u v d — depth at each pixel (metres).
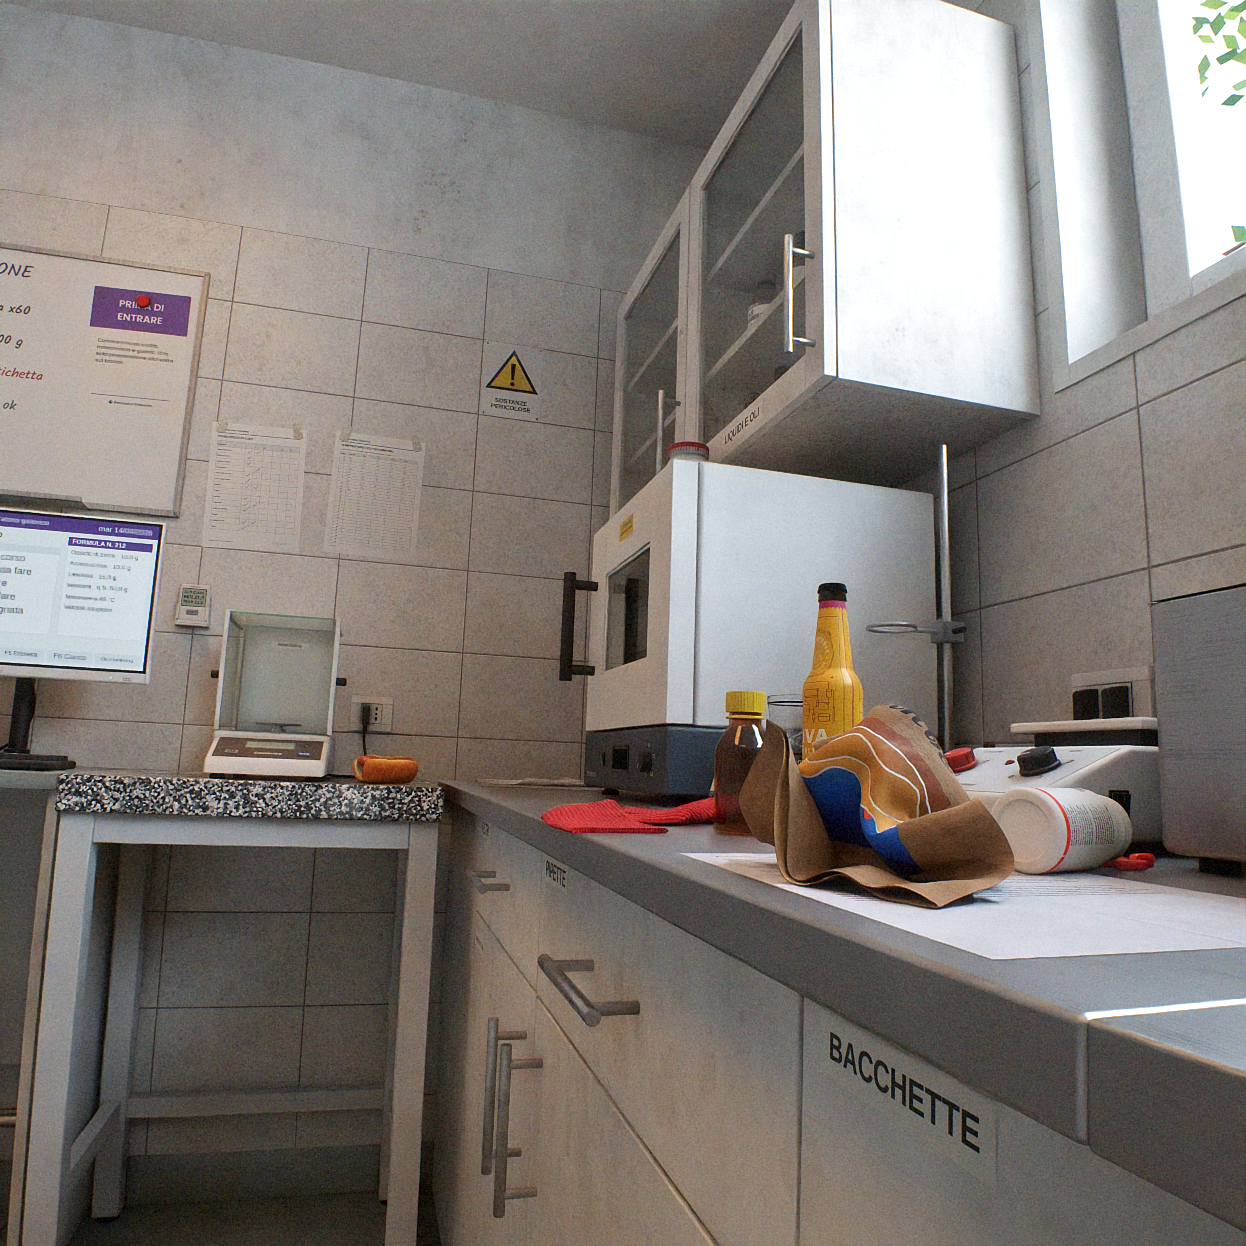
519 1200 0.940
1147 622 0.990
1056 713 1.117
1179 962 0.250
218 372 1.989
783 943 0.333
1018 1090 0.209
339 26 2.043
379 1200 1.804
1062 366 1.143
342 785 1.474
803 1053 0.377
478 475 2.126
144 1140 1.739
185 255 2.003
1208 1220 0.191
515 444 2.163
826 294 1.112
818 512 1.225
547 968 0.691
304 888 1.893
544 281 2.244
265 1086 1.816
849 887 0.400
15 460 1.836
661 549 1.197
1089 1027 0.190
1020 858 0.476
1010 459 1.237
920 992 0.250
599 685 1.468
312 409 2.037
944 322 1.156
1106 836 0.475
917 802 0.411
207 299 2.001
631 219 2.344
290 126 2.118
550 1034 0.853
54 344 1.888
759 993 0.423
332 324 2.077
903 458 1.370
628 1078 0.608
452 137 2.233
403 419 2.094
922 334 1.143
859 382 1.108
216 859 1.852
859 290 1.125
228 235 2.036
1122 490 1.038
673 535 1.162
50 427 1.864
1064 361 1.140
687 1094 0.501
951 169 1.198
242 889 1.858
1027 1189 0.245
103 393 1.903
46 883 1.388
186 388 1.955
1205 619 0.501
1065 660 1.109
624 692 1.320
